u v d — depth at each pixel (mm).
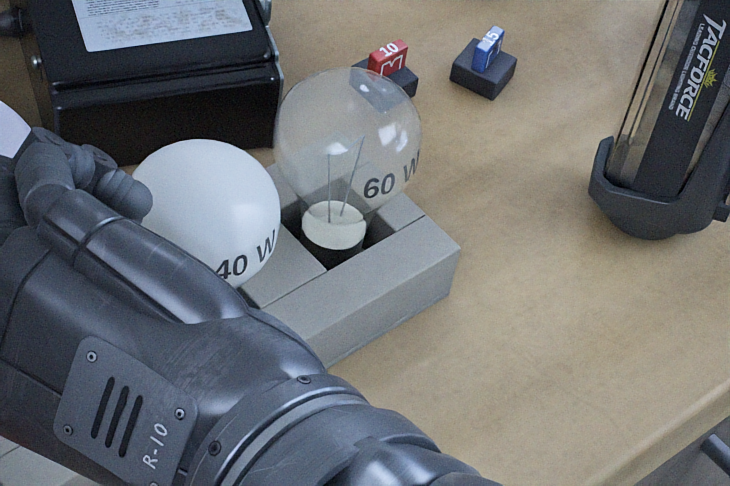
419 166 786
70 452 487
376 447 439
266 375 464
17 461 624
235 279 632
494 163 794
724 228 789
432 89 818
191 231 615
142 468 473
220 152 632
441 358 720
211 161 621
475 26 850
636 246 774
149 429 468
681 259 773
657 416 717
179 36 745
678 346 742
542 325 738
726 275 771
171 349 468
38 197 482
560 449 699
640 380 727
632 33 863
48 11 745
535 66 838
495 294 745
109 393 473
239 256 623
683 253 776
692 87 711
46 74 724
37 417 487
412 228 720
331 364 707
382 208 724
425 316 732
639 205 755
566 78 836
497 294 745
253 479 443
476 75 812
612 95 833
